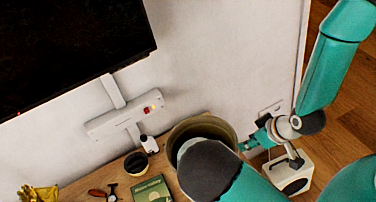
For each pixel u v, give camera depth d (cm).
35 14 79.6
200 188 42.8
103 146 131.8
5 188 122.1
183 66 123.5
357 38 55.5
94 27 88.9
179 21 109.4
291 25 136.7
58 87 95.8
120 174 132.1
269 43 137.6
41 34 83.5
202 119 117.0
